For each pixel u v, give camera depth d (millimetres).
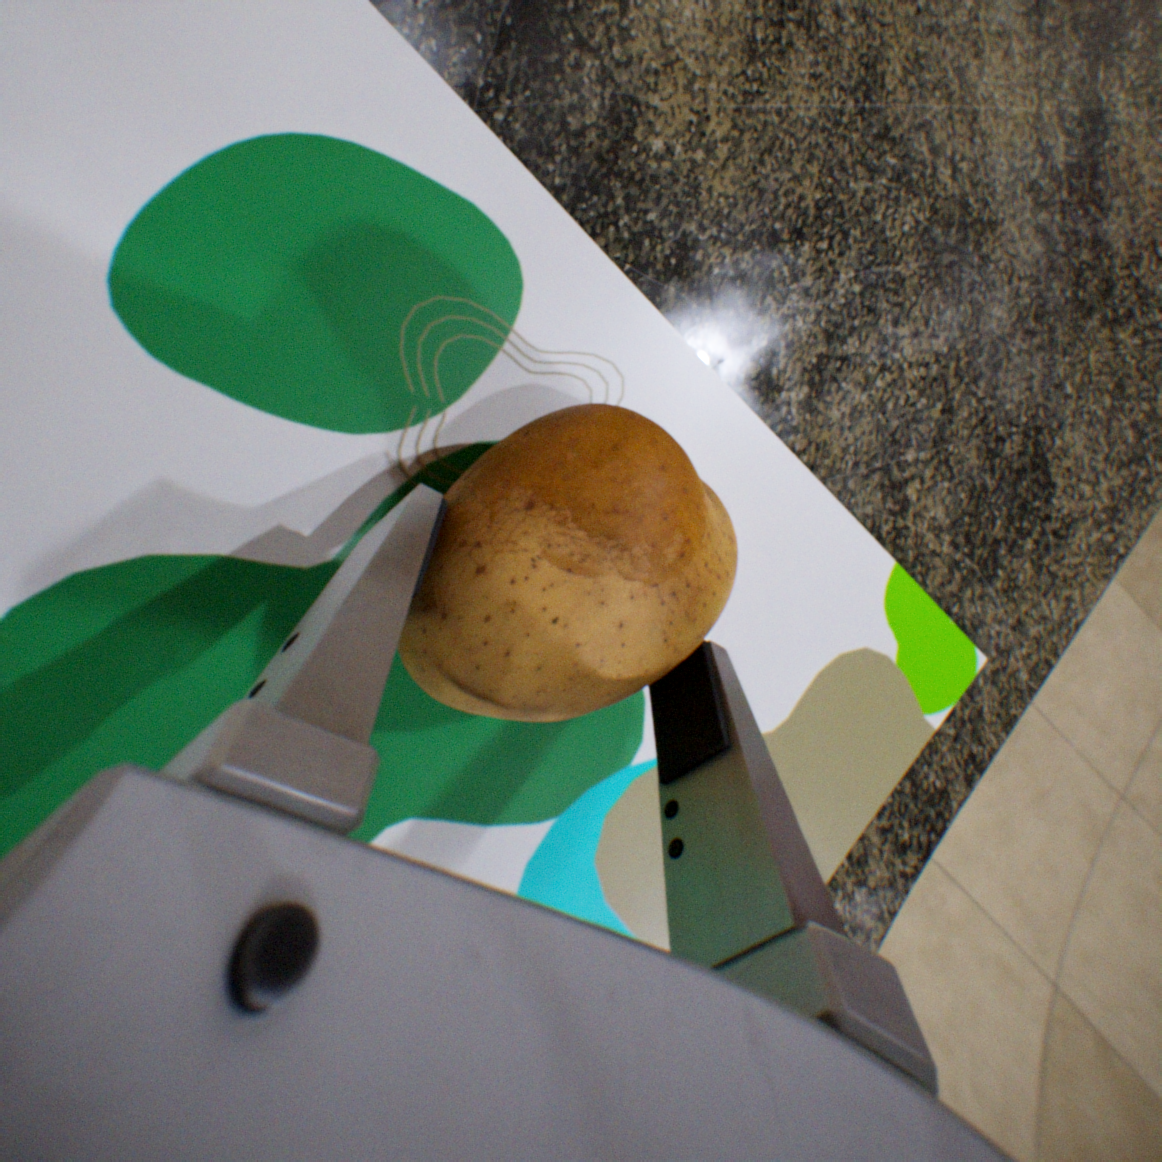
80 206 170
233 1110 55
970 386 277
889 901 232
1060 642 277
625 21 239
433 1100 62
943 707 247
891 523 253
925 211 280
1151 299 328
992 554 269
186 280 176
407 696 183
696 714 162
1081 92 329
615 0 239
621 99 234
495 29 220
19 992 53
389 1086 60
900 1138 89
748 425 233
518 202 212
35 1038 53
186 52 183
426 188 202
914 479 260
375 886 69
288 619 175
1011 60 313
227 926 60
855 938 225
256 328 181
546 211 215
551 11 229
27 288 164
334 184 193
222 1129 55
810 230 257
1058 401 295
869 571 243
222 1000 57
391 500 187
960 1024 1304
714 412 228
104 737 158
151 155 177
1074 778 1499
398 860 72
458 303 201
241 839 65
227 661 169
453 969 68
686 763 155
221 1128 55
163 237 176
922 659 246
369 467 186
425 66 207
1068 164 318
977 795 1398
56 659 157
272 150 188
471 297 203
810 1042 88
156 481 168
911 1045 110
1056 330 300
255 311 181
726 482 227
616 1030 74
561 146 224
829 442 248
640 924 197
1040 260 302
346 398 186
